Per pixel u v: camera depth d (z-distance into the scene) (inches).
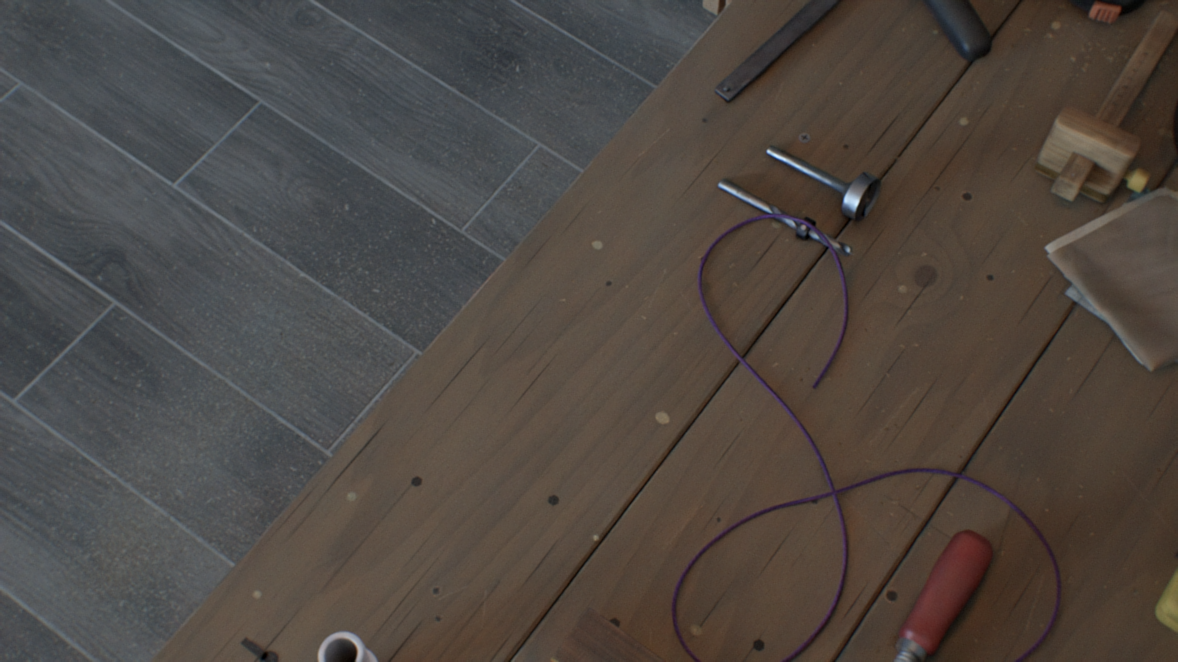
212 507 73.97
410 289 79.42
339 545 40.24
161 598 71.97
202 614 39.40
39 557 72.84
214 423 75.94
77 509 73.91
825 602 39.66
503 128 84.00
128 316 78.57
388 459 41.33
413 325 78.48
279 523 40.50
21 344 77.81
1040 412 42.14
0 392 76.67
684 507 40.79
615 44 86.62
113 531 73.42
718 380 42.48
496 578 39.87
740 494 40.97
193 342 77.93
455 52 86.26
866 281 43.93
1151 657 39.15
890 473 41.16
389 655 38.95
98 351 77.67
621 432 41.74
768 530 40.52
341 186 82.21
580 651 38.43
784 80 47.08
